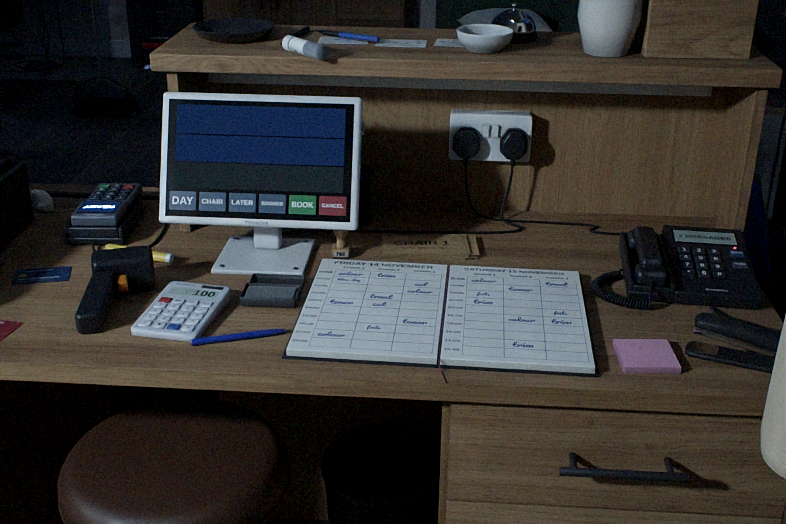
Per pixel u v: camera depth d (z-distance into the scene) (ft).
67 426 6.002
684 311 4.748
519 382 4.136
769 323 4.643
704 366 4.272
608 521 4.451
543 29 15.278
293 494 6.989
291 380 4.177
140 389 6.704
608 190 5.853
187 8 19.008
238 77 5.671
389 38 5.497
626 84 5.524
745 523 4.401
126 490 4.573
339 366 4.242
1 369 4.262
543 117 5.693
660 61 5.041
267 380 4.186
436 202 5.965
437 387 4.139
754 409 4.072
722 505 4.368
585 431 4.256
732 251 5.059
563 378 4.169
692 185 5.801
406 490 6.723
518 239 5.538
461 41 5.173
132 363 4.248
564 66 4.967
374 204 6.000
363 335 4.403
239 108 5.004
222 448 4.877
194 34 5.545
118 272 4.771
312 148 4.983
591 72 4.969
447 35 5.588
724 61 5.055
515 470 4.370
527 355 4.254
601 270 5.169
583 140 5.734
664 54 5.106
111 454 4.825
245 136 5.004
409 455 6.610
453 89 5.662
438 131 5.775
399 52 5.174
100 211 5.403
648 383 4.139
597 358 4.326
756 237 7.267
